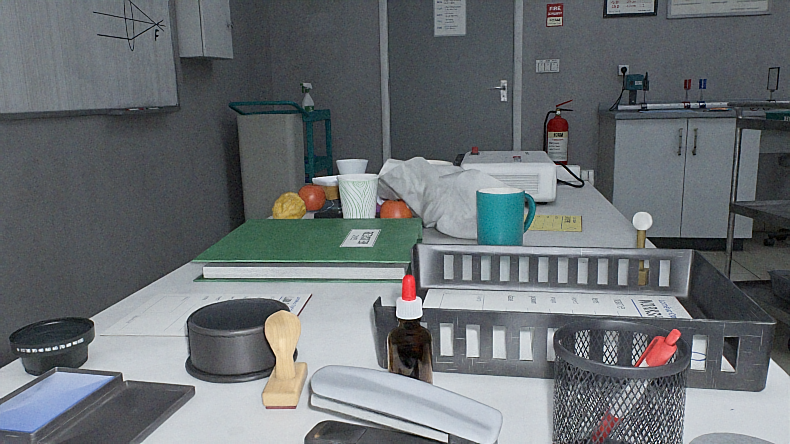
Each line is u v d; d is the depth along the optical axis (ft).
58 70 7.940
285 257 3.005
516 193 3.385
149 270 10.159
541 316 1.864
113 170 9.182
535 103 14.836
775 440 1.563
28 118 7.414
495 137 15.137
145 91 9.912
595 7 14.233
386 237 3.316
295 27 15.372
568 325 1.446
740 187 12.547
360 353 2.142
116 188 9.258
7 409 1.721
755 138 12.332
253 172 12.752
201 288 2.917
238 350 1.934
